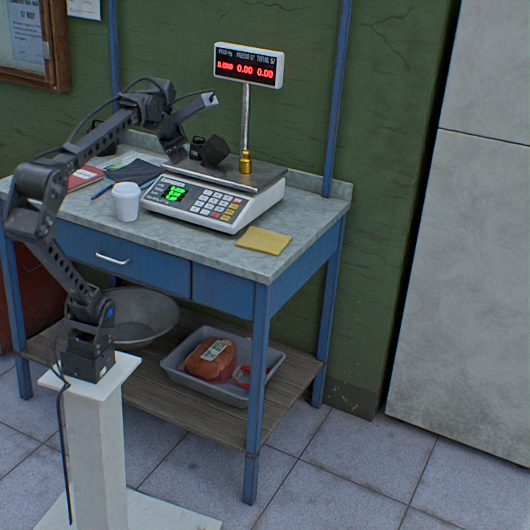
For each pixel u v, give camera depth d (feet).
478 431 7.773
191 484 7.303
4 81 8.969
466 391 7.635
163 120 5.376
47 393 8.447
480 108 6.332
